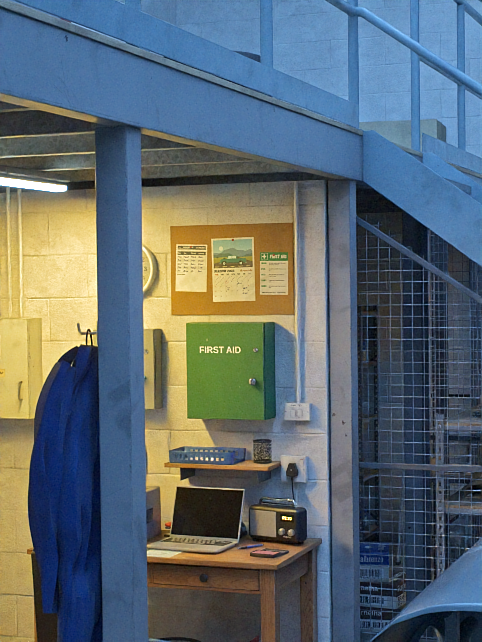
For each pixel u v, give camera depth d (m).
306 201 6.061
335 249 6.040
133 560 3.939
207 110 4.432
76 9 3.598
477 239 5.969
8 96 3.288
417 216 6.057
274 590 5.536
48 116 4.461
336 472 6.069
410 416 7.308
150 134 4.149
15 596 6.622
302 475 6.058
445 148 7.779
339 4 5.889
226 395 6.052
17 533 6.607
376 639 3.180
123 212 3.912
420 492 7.302
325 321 6.048
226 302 6.197
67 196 6.461
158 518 6.187
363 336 10.044
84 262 6.442
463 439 7.188
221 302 6.206
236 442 6.207
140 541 3.984
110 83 3.773
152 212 6.315
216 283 6.211
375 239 9.990
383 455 10.019
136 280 3.962
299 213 6.072
